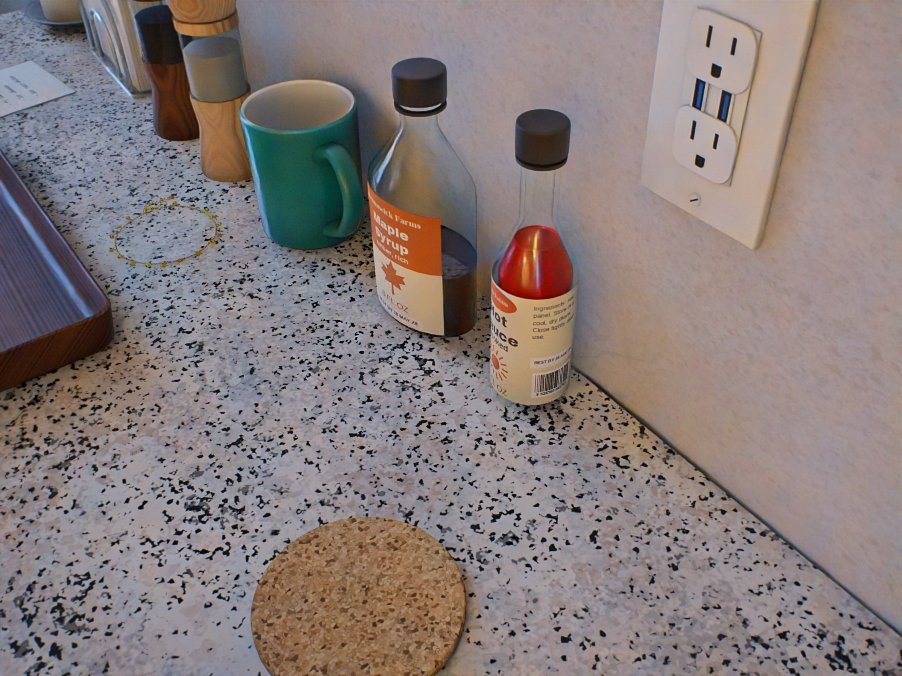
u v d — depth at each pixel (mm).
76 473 487
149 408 524
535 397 505
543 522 456
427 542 441
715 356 440
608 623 412
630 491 471
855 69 319
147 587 431
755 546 443
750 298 405
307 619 410
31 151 763
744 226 384
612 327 502
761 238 384
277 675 389
